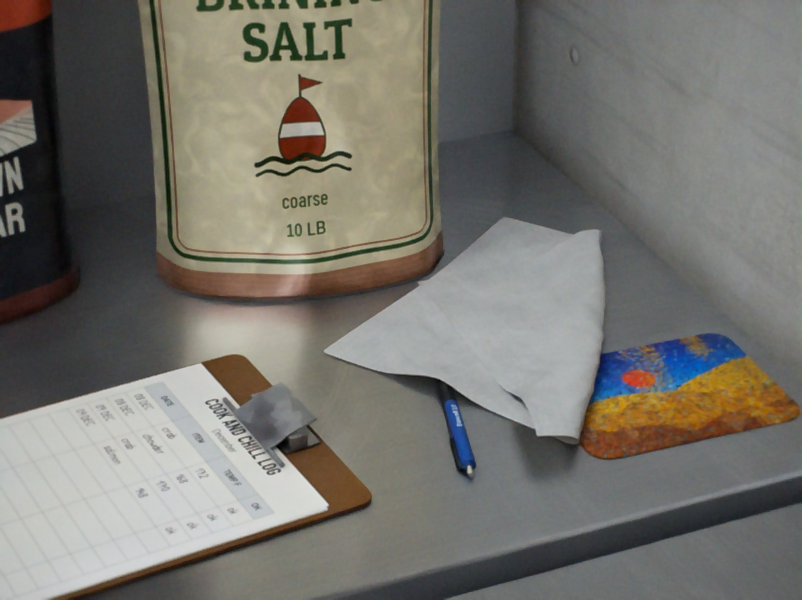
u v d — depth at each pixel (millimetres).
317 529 1246
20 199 1462
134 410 1367
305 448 1325
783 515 1257
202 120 1455
